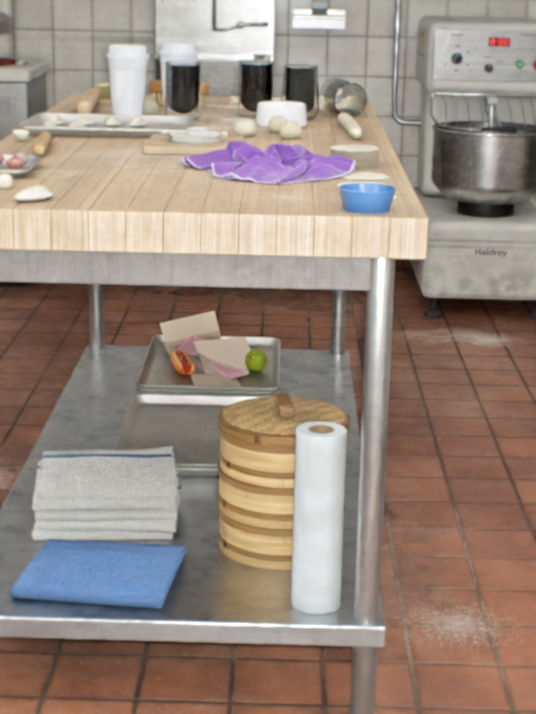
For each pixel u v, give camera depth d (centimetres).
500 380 431.1
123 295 526.7
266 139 288.8
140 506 256.1
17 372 429.0
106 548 249.2
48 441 309.4
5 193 219.7
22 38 558.8
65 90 563.9
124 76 312.3
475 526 320.5
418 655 261.1
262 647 262.9
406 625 272.6
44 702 242.2
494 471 355.0
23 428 379.4
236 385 341.0
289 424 245.4
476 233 493.0
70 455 271.8
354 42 556.8
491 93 507.1
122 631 228.3
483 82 505.2
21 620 228.1
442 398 412.4
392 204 217.1
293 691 247.5
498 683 251.6
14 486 283.3
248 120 291.8
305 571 229.8
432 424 389.4
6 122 521.8
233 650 261.5
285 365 369.8
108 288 537.0
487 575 295.4
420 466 357.4
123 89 313.3
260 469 243.3
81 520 256.9
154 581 236.4
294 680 251.2
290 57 558.8
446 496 337.9
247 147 244.6
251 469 244.1
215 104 352.1
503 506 332.5
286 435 241.1
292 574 233.1
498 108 530.7
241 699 244.5
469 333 483.8
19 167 240.0
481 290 498.3
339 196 223.2
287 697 245.4
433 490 341.5
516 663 258.9
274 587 240.7
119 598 231.9
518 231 492.5
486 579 293.5
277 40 557.2
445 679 252.6
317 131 303.4
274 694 246.3
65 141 279.7
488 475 352.1
